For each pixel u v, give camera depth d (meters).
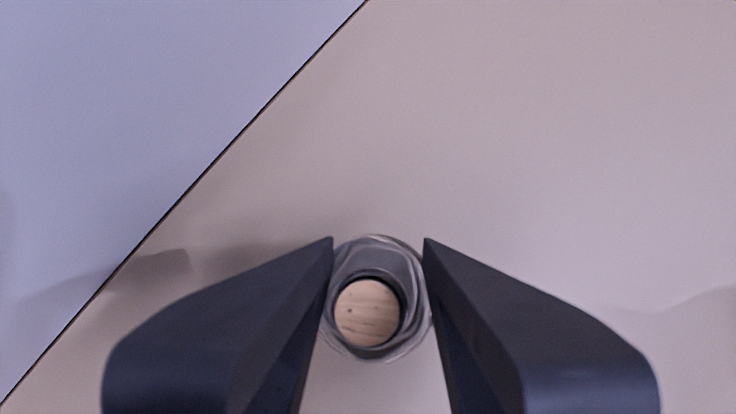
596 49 0.224
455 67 0.228
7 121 0.115
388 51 0.231
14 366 0.213
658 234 0.214
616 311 0.212
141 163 0.181
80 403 0.225
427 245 0.136
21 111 0.116
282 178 0.229
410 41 0.231
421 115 0.227
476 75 0.227
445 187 0.223
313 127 0.230
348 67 0.231
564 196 0.219
